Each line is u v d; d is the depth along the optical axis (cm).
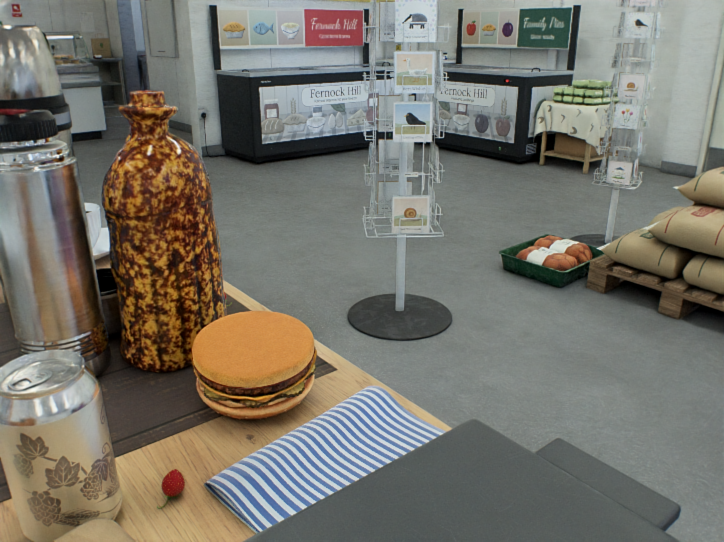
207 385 51.3
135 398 56.1
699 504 165.8
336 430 50.0
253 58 644.4
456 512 21.4
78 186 54.8
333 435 49.5
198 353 51.8
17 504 37.9
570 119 553.2
